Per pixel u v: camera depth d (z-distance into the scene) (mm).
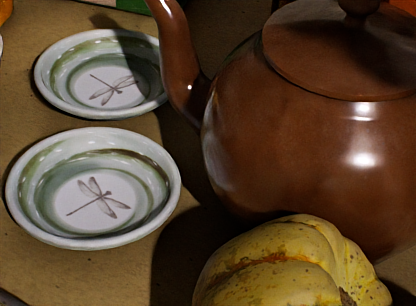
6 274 439
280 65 389
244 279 331
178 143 525
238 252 346
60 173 485
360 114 379
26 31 614
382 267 454
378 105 379
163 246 459
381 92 376
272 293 321
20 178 467
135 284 438
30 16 630
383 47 391
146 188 479
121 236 431
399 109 382
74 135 493
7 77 570
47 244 456
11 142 519
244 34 623
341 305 330
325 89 377
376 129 379
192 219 475
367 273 367
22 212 446
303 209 388
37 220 453
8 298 413
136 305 427
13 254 450
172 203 451
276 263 332
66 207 467
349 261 365
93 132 496
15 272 440
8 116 539
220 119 410
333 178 379
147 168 487
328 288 324
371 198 381
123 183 483
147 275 443
